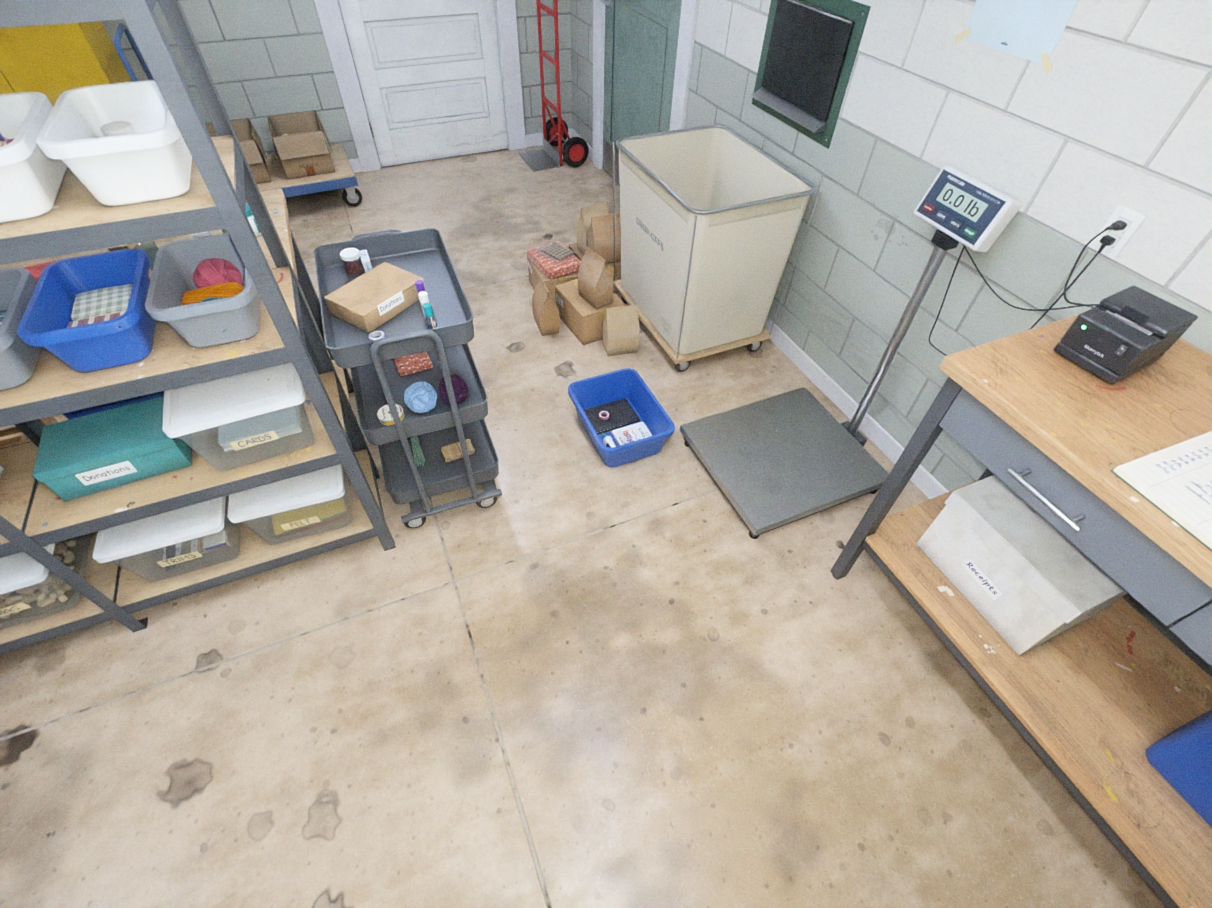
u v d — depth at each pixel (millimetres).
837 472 2201
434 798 1545
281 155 3421
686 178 2756
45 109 1132
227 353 1356
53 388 1267
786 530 2136
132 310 1252
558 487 2252
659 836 1497
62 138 1072
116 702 1693
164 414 1461
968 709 1722
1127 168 1395
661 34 3039
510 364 2737
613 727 1671
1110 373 1243
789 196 2170
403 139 4086
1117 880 1451
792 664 1803
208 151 1055
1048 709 1453
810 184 2241
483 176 4096
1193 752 1266
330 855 1458
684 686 1752
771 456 2250
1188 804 1318
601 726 1672
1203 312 1343
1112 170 1424
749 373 2724
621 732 1662
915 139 1881
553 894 1413
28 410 1246
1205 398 1235
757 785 1578
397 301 1662
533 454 2363
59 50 2800
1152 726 1430
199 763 1591
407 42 3712
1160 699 1474
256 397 1512
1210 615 1003
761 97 2425
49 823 1492
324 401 1521
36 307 1263
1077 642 1572
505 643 1832
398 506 2178
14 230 1047
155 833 1482
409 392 1795
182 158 1150
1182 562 1001
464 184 4006
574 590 1959
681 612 1912
